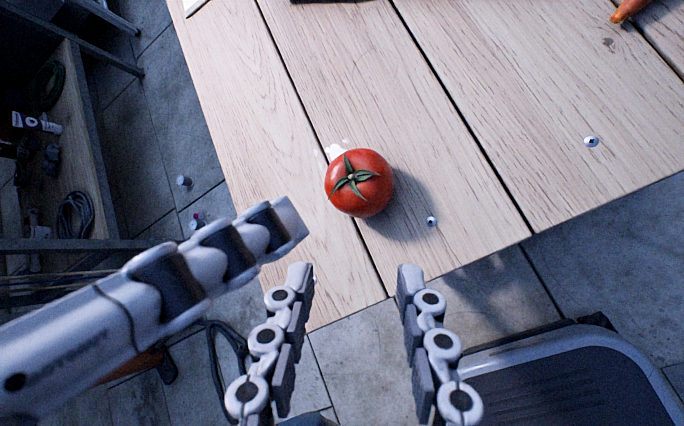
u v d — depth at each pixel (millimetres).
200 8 481
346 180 290
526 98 282
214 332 1511
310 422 648
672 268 861
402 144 326
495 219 283
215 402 1466
